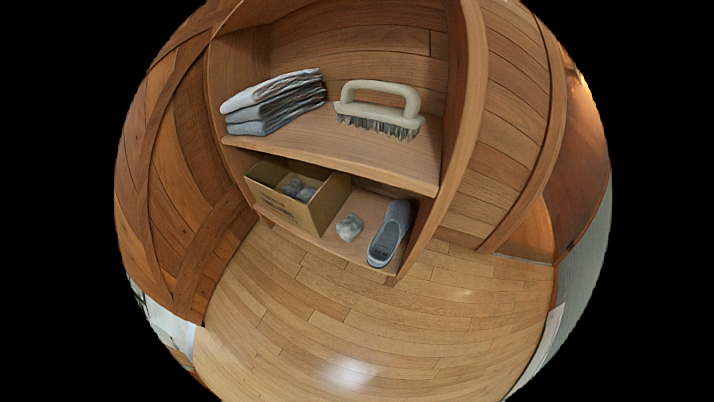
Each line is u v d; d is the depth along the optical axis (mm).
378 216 525
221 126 310
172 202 194
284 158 615
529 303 246
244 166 467
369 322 417
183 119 161
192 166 277
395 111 227
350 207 550
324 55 308
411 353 308
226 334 228
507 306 323
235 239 550
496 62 138
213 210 406
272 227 668
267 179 559
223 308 335
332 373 243
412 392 131
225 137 324
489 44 107
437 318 400
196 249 308
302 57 323
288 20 193
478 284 460
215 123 281
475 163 360
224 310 329
